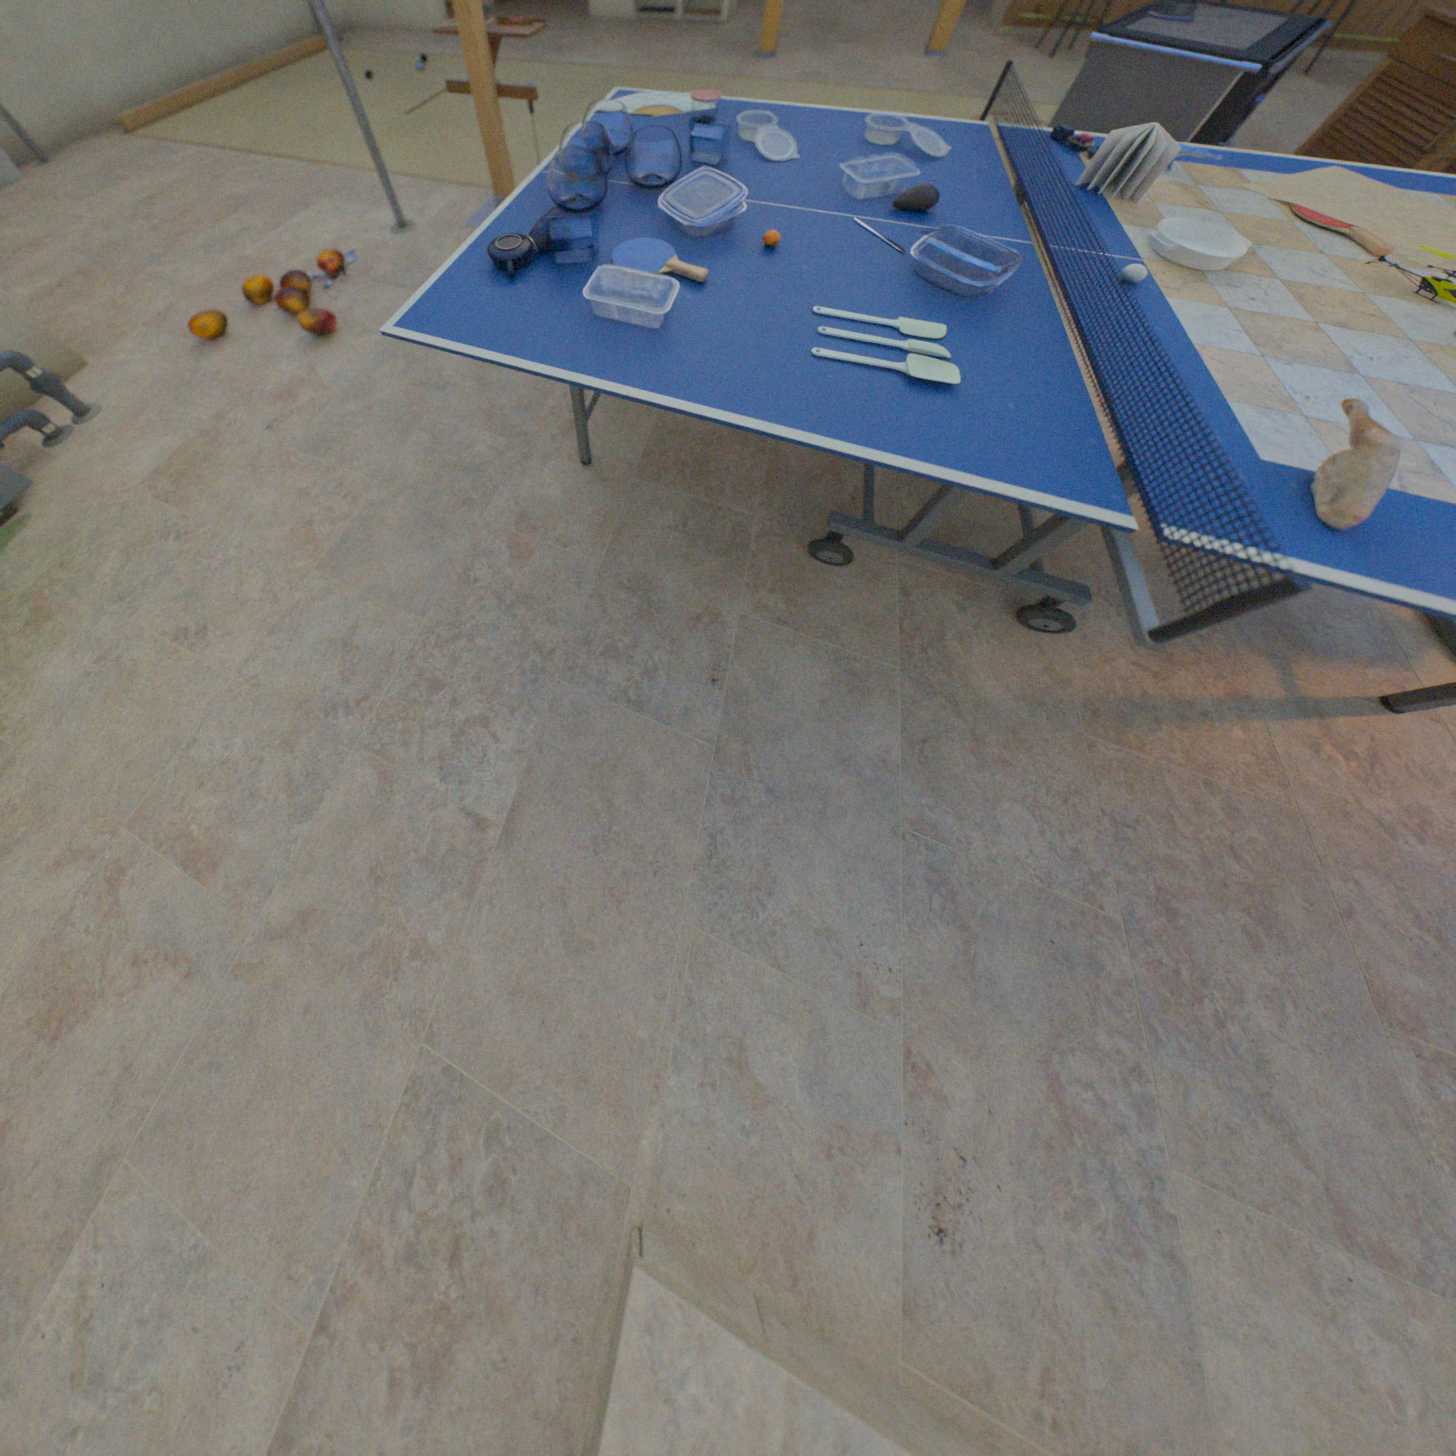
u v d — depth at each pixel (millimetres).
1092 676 1218
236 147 3669
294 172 3331
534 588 1422
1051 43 4603
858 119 1721
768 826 1061
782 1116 813
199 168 3449
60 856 1067
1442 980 863
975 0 5790
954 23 4244
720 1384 595
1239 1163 755
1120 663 1233
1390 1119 770
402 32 5753
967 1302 693
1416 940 898
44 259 2734
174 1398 664
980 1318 684
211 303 2389
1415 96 2188
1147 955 910
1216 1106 793
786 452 1693
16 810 1122
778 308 1065
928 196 1263
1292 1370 639
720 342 1002
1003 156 3088
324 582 1457
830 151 1561
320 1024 900
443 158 3373
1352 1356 641
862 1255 724
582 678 1265
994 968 911
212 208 3041
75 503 1669
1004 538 1462
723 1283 697
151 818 1107
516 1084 847
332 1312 708
